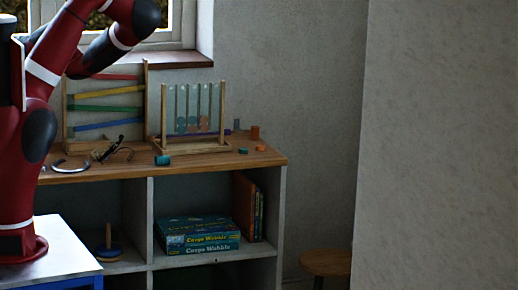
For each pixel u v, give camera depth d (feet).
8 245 7.919
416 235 2.994
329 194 12.996
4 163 7.785
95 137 11.231
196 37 12.423
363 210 3.326
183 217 11.645
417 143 2.952
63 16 8.416
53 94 11.286
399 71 3.026
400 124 3.043
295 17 12.116
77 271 7.796
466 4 2.648
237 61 12.000
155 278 12.018
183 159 10.909
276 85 12.278
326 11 12.245
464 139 2.705
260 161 10.958
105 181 11.713
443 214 2.836
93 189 11.686
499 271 2.584
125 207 11.680
